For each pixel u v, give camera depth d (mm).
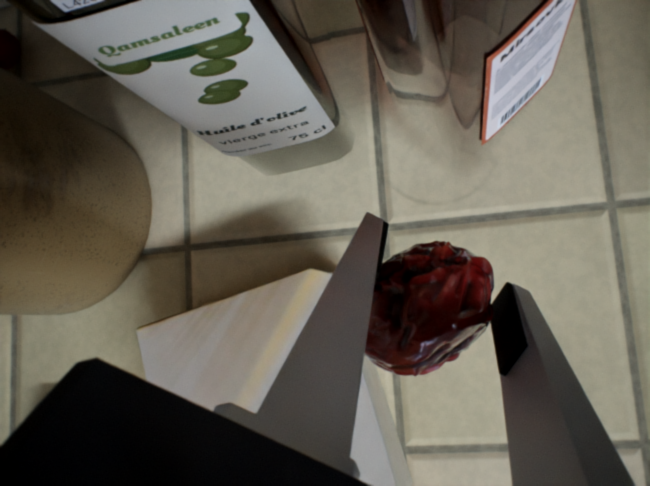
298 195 319
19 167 233
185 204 333
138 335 278
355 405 91
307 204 317
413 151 309
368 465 249
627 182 285
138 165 331
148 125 345
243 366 265
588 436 115
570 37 300
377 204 309
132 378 53
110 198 293
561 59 300
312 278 262
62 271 277
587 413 123
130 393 51
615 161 287
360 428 251
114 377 52
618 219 284
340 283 125
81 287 301
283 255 316
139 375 324
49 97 280
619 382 274
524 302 165
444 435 287
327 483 52
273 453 53
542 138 296
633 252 280
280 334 263
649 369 272
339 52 326
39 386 336
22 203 236
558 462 111
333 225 313
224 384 266
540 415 125
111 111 351
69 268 280
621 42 294
